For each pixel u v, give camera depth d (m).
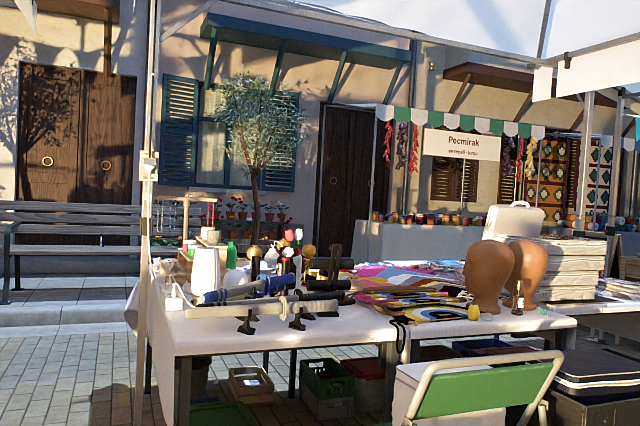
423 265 3.056
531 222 2.506
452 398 1.266
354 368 2.766
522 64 7.492
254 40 6.185
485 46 2.916
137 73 5.952
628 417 1.424
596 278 2.304
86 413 2.501
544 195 8.180
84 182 5.891
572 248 2.210
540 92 3.128
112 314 4.139
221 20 5.725
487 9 2.552
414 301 1.891
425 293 2.027
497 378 1.288
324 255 7.137
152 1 2.115
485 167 8.024
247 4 2.277
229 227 6.449
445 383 1.223
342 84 6.980
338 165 7.160
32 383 2.825
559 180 8.251
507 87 7.928
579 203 3.167
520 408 1.573
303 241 6.892
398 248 5.651
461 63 7.248
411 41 7.365
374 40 6.521
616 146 4.274
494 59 7.286
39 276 5.273
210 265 1.763
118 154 6.033
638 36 2.510
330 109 7.042
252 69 6.480
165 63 6.066
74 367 3.099
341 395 2.584
